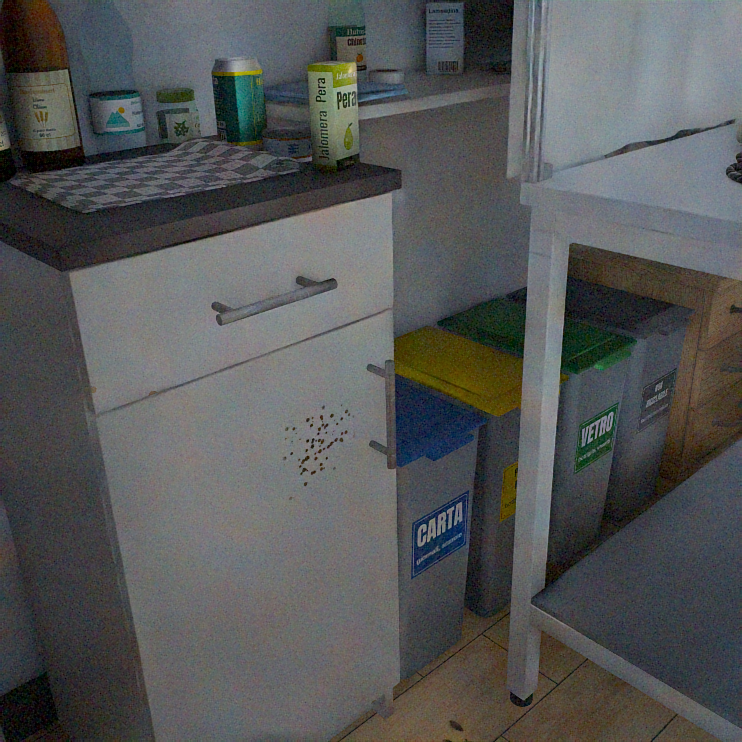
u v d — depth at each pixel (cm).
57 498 99.0
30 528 112.5
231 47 124.4
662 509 146.9
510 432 139.8
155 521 90.3
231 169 97.8
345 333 101.5
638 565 133.4
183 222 81.1
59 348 82.9
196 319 86.3
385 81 132.3
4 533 122.5
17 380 96.5
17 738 133.3
